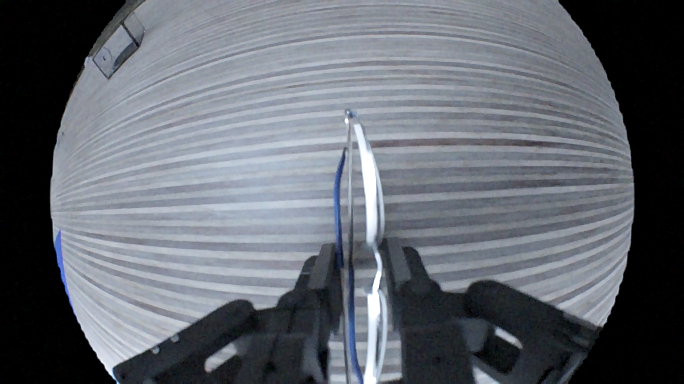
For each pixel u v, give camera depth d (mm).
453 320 58
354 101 149
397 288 75
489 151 131
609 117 127
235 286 124
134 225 143
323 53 165
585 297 95
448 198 126
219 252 131
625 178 107
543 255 110
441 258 118
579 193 116
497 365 50
